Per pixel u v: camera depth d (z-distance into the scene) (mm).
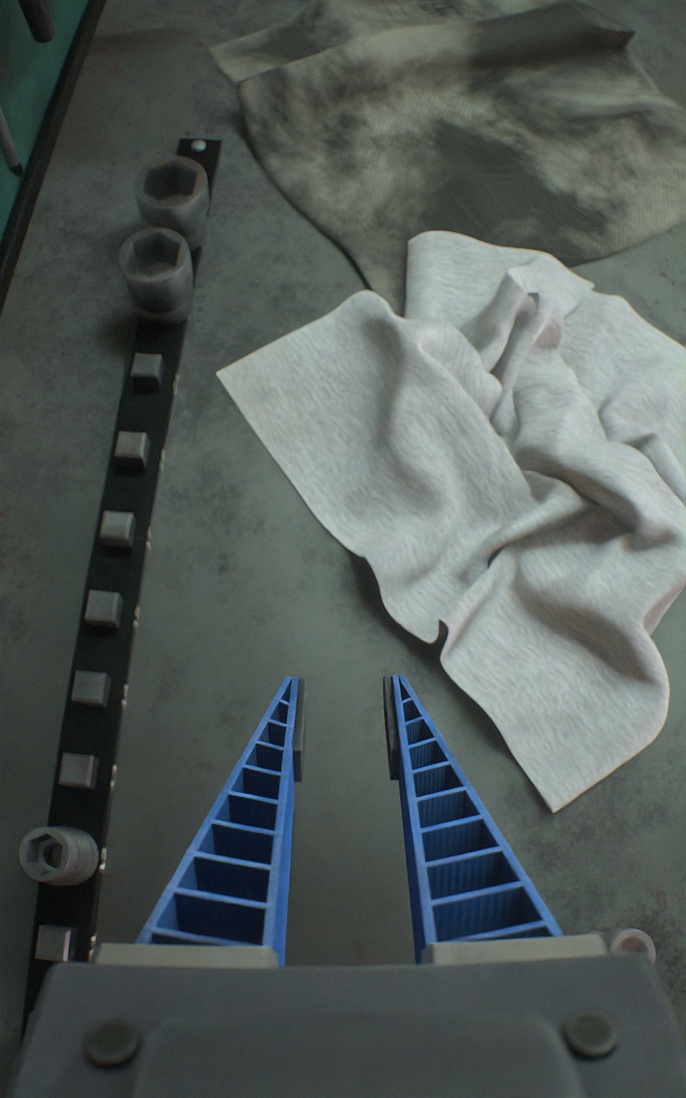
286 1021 77
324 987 96
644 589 357
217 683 368
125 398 409
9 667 366
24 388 416
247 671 370
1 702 360
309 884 339
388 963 329
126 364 423
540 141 485
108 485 392
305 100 476
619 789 358
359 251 450
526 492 391
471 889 146
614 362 434
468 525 394
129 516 375
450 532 388
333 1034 72
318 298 442
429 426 385
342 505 397
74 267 444
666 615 387
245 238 454
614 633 357
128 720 360
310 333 432
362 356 419
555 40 493
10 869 335
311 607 382
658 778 360
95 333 429
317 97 476
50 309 433
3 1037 310
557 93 506
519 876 138
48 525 390
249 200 464
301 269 448
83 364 422
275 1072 66
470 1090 64
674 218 473
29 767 351
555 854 347
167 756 356
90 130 481
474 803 160
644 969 97
